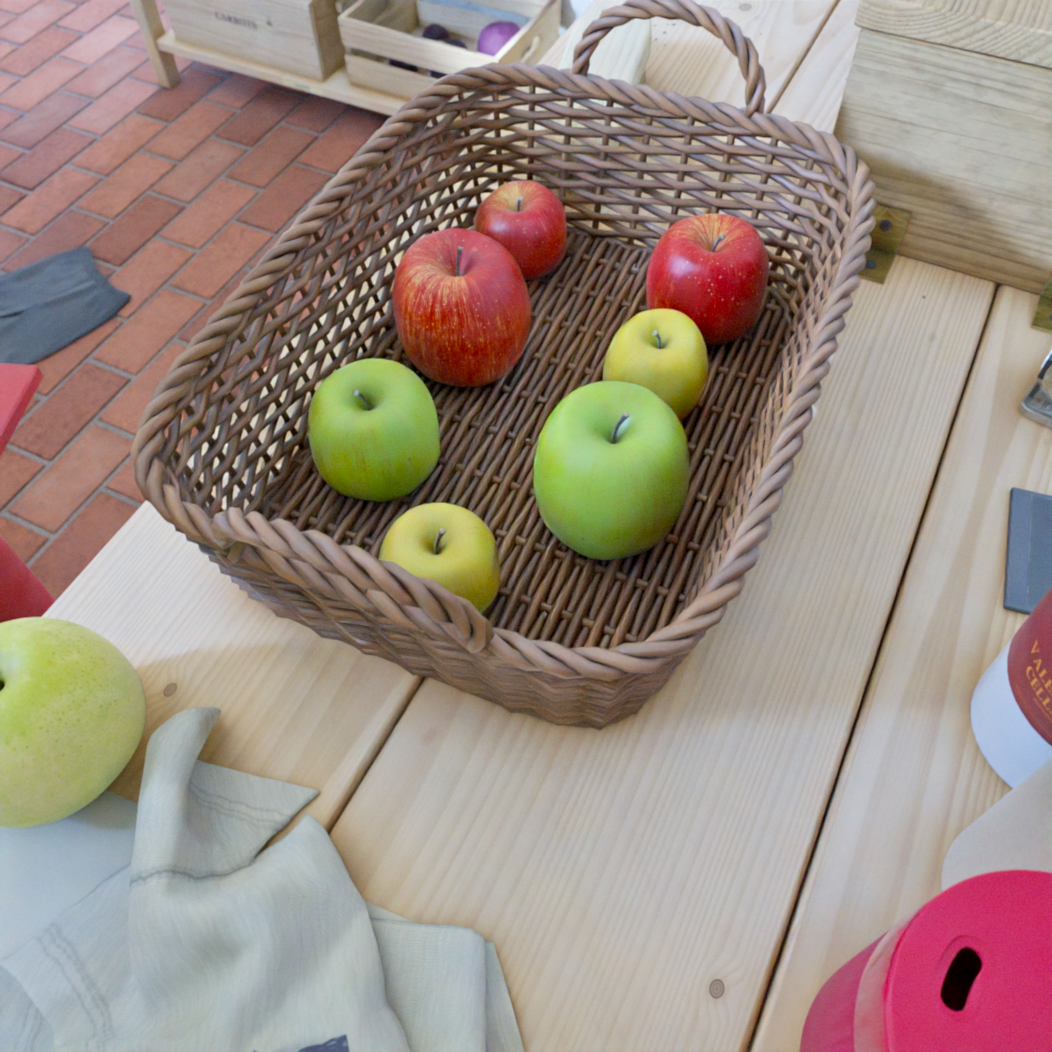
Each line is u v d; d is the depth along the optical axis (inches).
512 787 15.81
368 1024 12.89
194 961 13.41
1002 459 19.53
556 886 14.89
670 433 16.38
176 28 85.74
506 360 19.68
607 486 15.94
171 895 13.58
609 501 16.05
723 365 21.00
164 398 15.72
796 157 20.23
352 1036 12.72
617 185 22.35
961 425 20.07
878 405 20.44
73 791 14.20
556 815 15.53
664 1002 13.93
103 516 62.20
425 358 19.54
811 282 20.55
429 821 15.52
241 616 17.79
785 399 16.48
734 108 20.14
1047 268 21.67
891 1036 9.39
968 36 18.82
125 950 14.30
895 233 22.66
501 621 17.32
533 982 14.11
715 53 28.55
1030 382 20.73
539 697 14.96
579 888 14.87
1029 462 19.47
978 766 15.85
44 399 68.42
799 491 19.17
